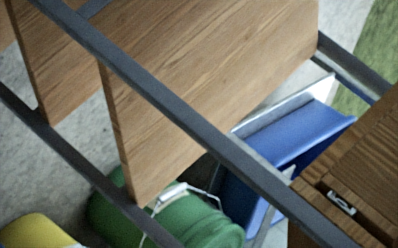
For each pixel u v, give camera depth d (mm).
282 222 3242
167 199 2710
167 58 1599
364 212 1264
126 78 1389
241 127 2882
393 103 1336
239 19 1689
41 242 2533
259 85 1892
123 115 1607
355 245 1247
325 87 3143
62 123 2468
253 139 2937
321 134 2982
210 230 2673
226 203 3029
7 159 2391
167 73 1627
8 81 2215
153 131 1708
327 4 3120
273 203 1294
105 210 2758
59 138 1902
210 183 2969
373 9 3393
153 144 1735
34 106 2342
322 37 1974
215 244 2686
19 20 1670
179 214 2697
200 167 3167
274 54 1860
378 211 1264
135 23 1477
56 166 2565
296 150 2910
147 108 1648
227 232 2684
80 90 1923
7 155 2381
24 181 2500
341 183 1285
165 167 1818
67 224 2782
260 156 2797
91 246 2962
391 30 3709
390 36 3736
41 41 1746
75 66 1864
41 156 2488
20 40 1716
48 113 1892
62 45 1797
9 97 1950
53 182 2600
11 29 2004
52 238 2552
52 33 1755
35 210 2618
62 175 2611
